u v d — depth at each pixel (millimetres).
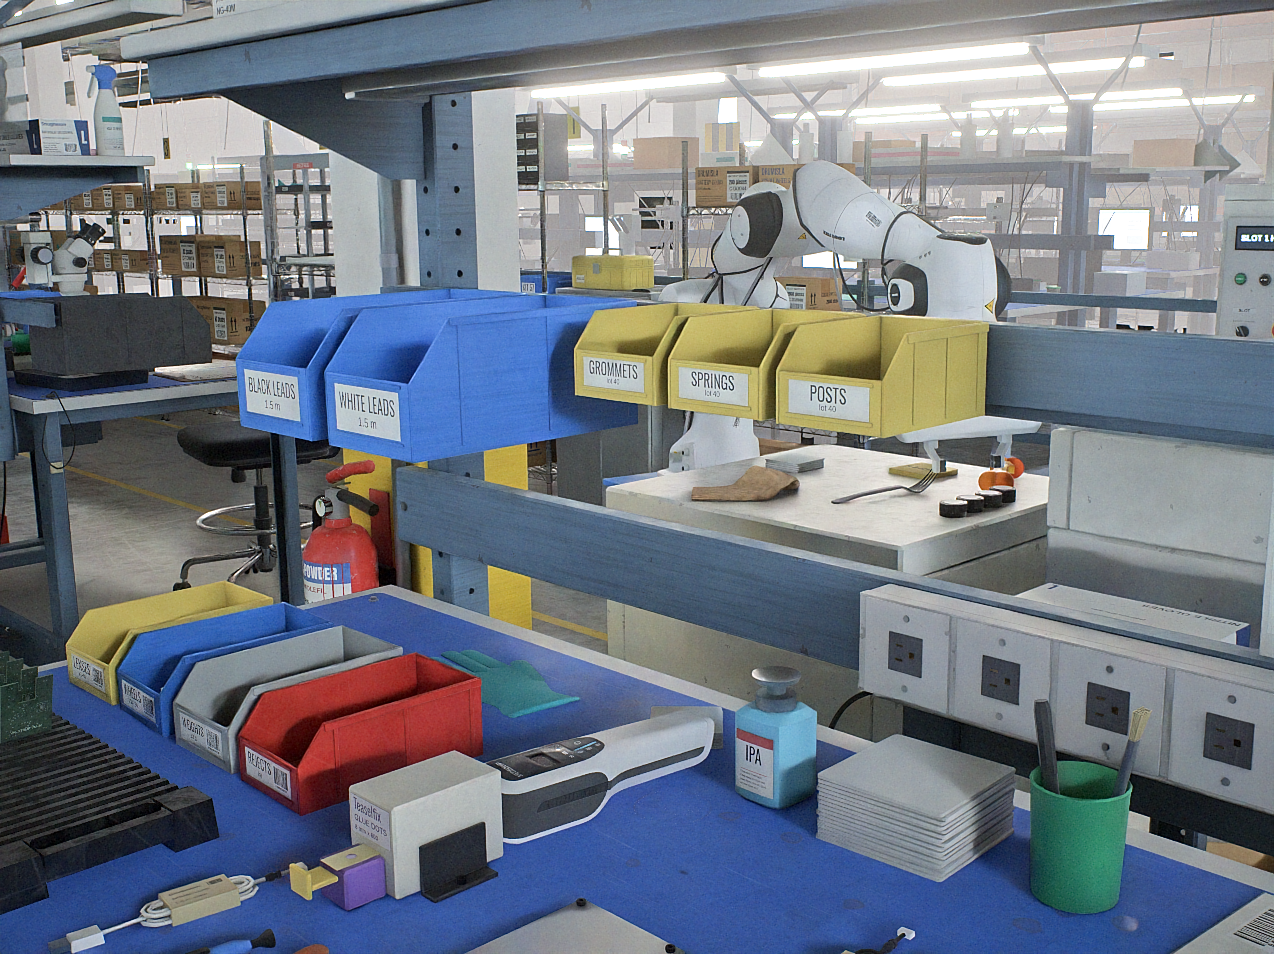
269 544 5033
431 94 1428
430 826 1031
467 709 1276
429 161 1686
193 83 1463
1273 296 3413
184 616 1588
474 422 1272
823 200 2122
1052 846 993
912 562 1769
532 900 1025
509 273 2066
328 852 1104
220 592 1617
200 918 1004
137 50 1500
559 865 1078
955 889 1034
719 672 2014
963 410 1101
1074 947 953
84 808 1126
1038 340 1083
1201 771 1007
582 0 1027
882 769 1115
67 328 3314
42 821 1103
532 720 1380
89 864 1056
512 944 949
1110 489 1640
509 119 2027
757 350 1256
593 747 1158
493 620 1717
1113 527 1645
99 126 3484
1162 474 1591
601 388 1246
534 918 999
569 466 6237
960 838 1060
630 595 1493
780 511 1954
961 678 1146
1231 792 993
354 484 2128
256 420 1424
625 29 1000
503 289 2062
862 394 1040
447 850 1040
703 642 2028
